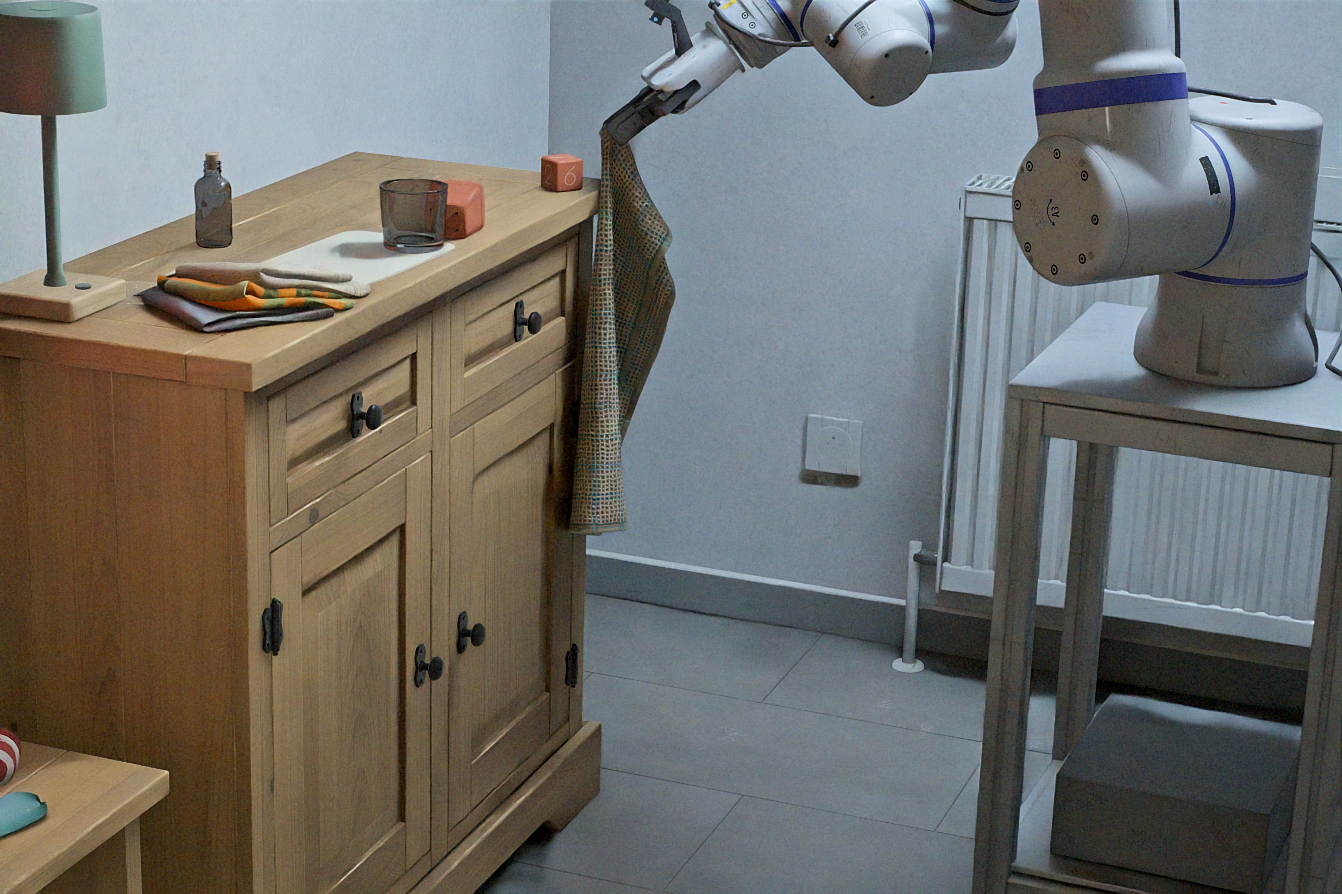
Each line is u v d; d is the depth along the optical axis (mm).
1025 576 2900
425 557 2942
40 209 2785
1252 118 2801
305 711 2730
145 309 2633
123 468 2577
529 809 3286
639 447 4114
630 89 3954
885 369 3933
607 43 3947
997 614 2925
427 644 2980
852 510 4015
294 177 3226
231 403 2512
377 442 2789
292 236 2941
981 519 3809
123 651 2639
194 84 3040
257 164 3202
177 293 2641
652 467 4116
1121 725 3157
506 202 3134
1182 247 2765
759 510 4071
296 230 2969
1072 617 3269
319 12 3295
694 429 4072
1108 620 3917
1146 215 2714
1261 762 3068
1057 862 3034
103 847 2451
